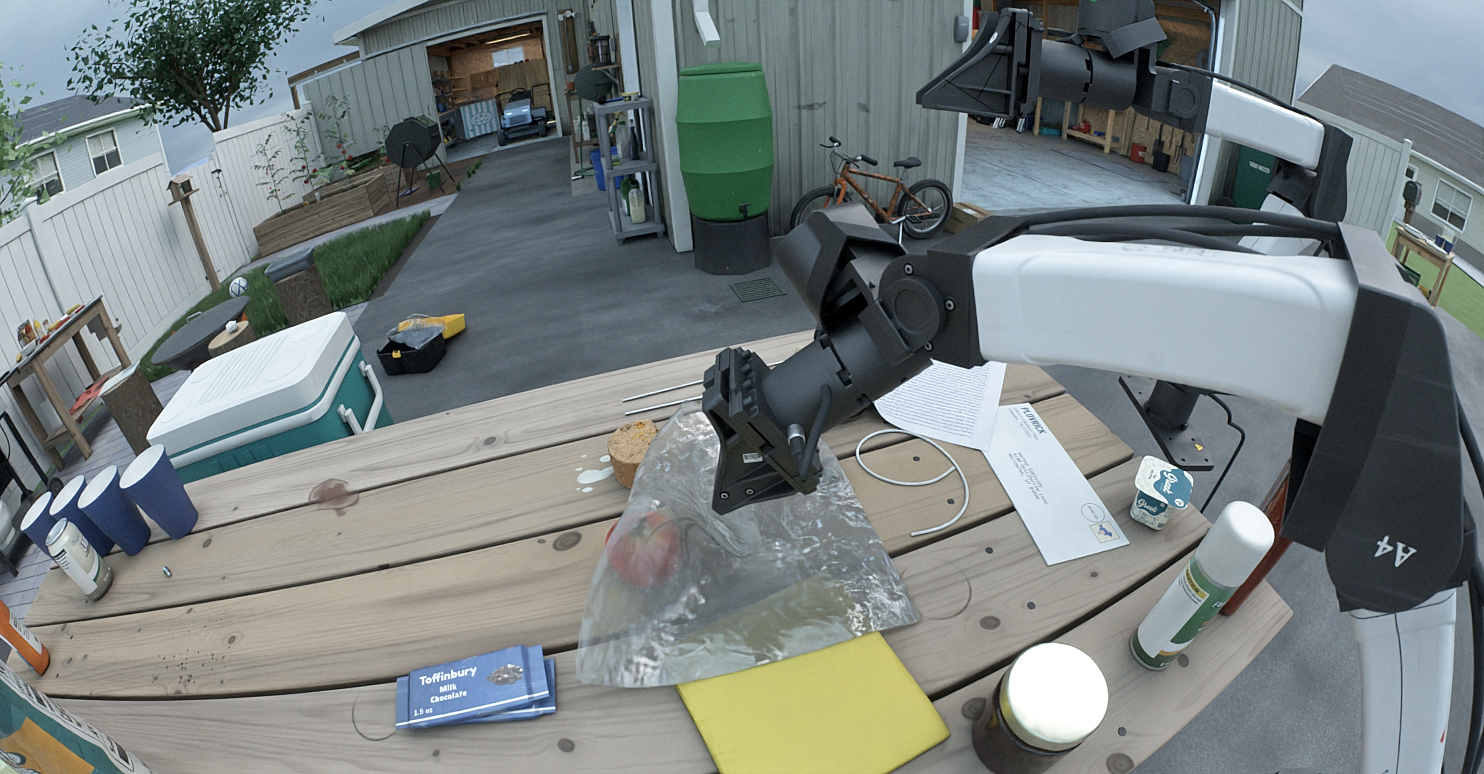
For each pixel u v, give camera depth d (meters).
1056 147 6.746
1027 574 0.449
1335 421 0.116
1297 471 0.167
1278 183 0.406
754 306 2.531
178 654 0.344
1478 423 1.433
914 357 0.329
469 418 0.678
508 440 0.637
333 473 0.594
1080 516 0.494
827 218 0.320
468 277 3.157
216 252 4.168
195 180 3.645
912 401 0.664
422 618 0.430
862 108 2.961
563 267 3.116
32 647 0.230
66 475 1.651
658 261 3.069
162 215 3.124
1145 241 3.404
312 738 0.315
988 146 6.285
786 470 0.370
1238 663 0.332
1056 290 0.215
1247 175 3.842
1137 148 6.369
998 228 0.262
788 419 0.354
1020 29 0.345
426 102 7.247
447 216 4.649
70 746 0.108
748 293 2.637
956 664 0.388
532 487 0.570
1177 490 0.442
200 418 0.646
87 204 2.005
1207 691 0.322
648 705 0.374
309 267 2.502
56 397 1.520
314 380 0.748
